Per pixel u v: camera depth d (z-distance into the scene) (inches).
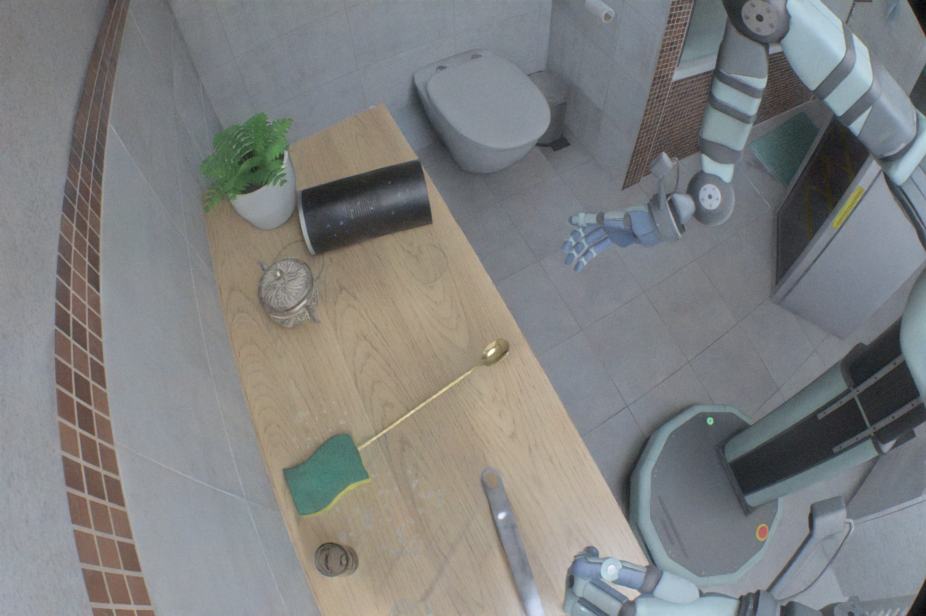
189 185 31.99
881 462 46.15
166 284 21.06
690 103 65.46
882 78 11.44
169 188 26.54
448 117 60.42
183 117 36.32
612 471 57.07
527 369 26.96
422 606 21.65
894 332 21.10
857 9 68.18
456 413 26.11
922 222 12.63
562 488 23.92
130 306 16.08
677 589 9.51
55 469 8.37
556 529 23.00
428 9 60.80
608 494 23.55
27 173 10.54
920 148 11.34
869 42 71.07
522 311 67.66
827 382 28.87
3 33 8.98
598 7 54.42
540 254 71.56
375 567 22.65
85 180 14.61
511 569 22.26
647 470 47.65
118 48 21.74
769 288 66.63
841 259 50.22
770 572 47.91
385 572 22.52
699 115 69.48
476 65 64.78
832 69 12.32
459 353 27.63
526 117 59.35
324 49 58.45
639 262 70.03
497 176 78.62
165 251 22.43
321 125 68.34
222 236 32.56
